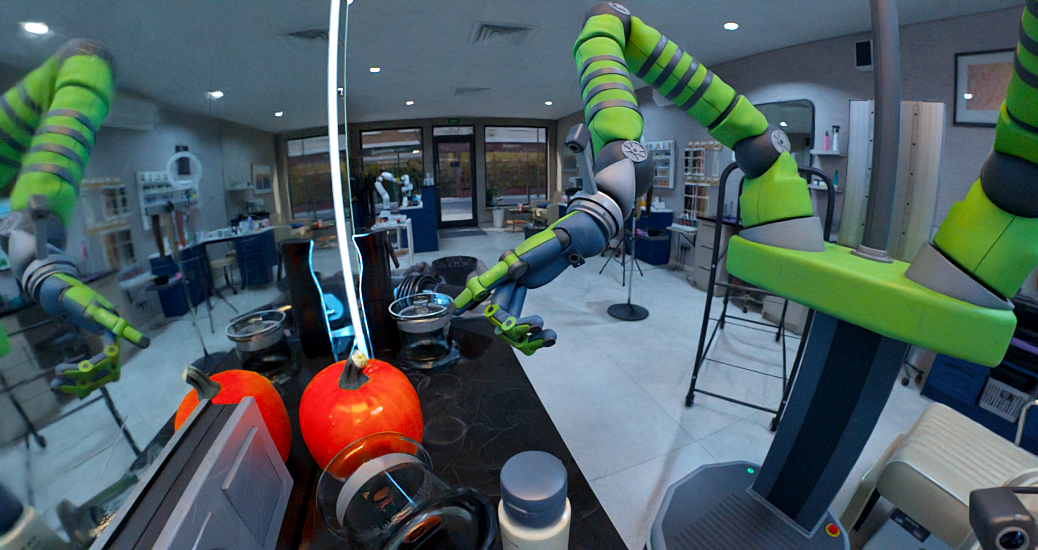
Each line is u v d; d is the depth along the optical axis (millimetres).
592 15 506
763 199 550
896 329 328
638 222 4704
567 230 339
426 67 3565
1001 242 208
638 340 2471
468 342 570
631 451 1421
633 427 1577
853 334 582
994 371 1056
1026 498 152
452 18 2352
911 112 393
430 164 7262
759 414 1567
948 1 873
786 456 747
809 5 1544
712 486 910
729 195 3433
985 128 1001
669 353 2267
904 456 592
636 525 1049
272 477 172
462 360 513
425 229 5356
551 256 334
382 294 505
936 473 496
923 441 607
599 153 398
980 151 1065
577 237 342
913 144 404
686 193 4044
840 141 2090
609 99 402
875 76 385
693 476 961
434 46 2937
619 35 471
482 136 7445
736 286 1395
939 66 1162
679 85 538
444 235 6973
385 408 254
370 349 536
